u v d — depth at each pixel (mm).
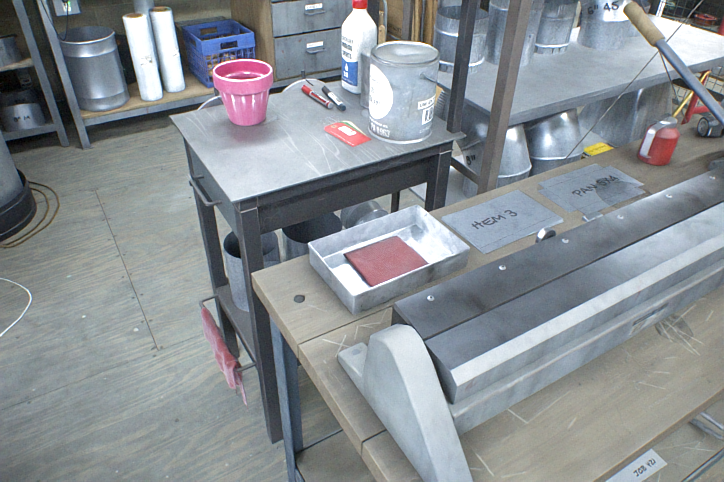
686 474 1395
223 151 1261
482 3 4964
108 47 2919
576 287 829
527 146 1845
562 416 813
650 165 1412
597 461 756
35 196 2707
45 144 3127
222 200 1264
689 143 1514
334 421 1739
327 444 1445
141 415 1741
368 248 1101
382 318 965
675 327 960
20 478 1567
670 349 920
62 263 2313
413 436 711
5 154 2398
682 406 830
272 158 1240
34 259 2330
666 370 884
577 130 1815
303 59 3484
